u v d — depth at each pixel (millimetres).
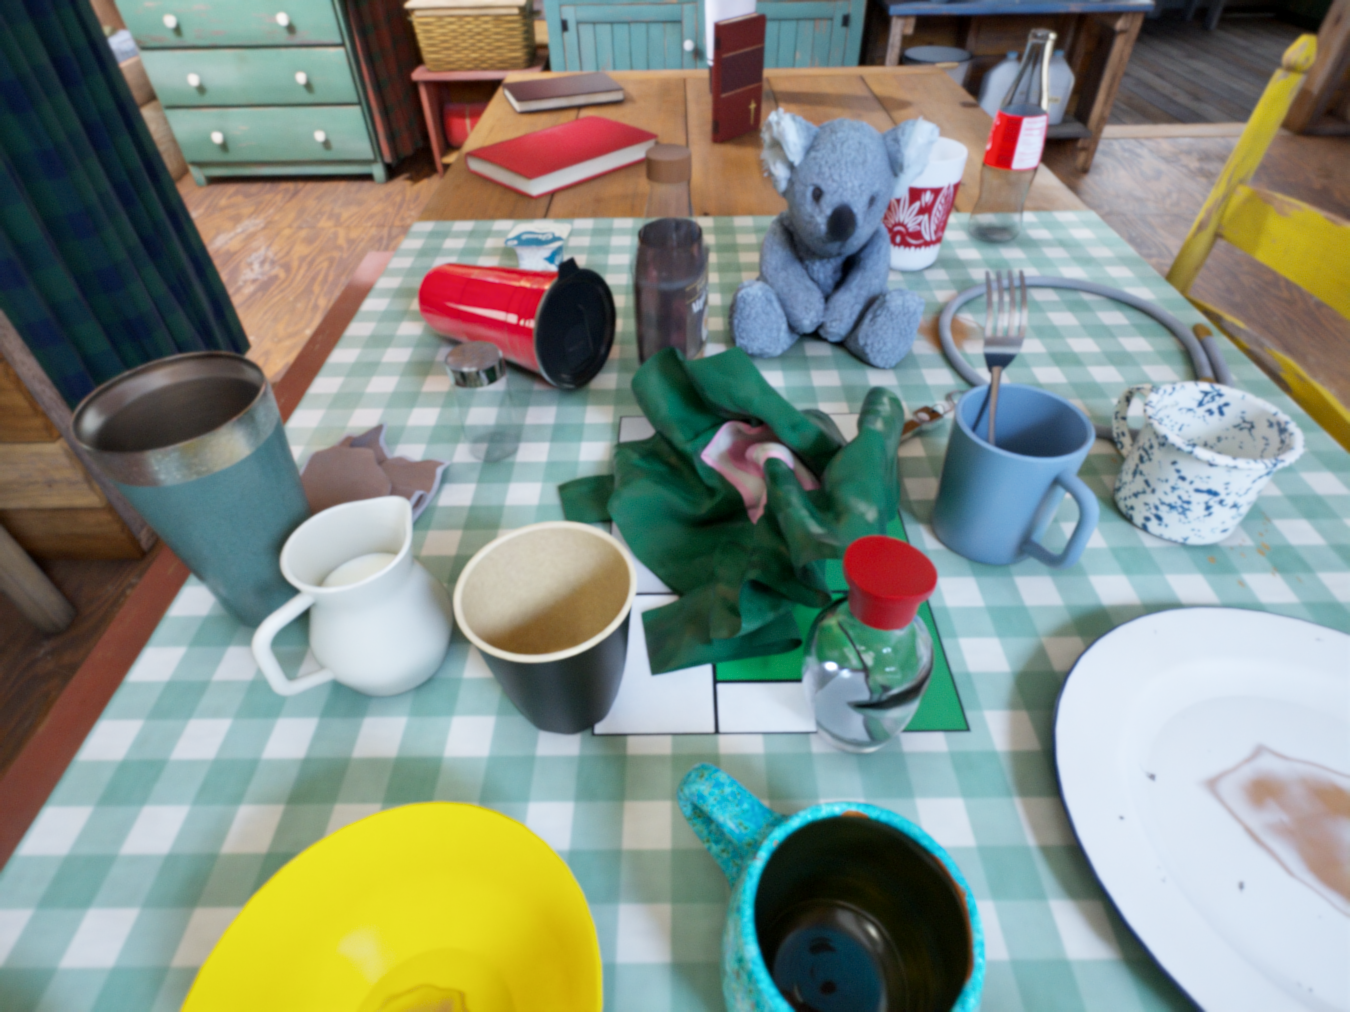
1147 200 2876
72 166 1363
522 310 609
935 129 618
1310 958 325
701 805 302
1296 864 354
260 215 2894
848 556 336
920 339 717
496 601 405
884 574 328
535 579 419
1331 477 562
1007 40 3284
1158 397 507
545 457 593
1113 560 504
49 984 329
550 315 611
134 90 2934
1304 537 517
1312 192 2911
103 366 1451
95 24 1468
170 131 3145
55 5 1363
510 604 416
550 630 442
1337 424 662
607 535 394
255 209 2940
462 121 3099
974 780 391
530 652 438
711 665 446
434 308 679
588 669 359
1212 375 647
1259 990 305
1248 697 421
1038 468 437
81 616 1441
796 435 490
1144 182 3014
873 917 331
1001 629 463
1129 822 357
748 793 302
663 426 525
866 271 682
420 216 959
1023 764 397
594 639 344
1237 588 484
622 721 419
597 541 399
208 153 3018
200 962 334
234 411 443
